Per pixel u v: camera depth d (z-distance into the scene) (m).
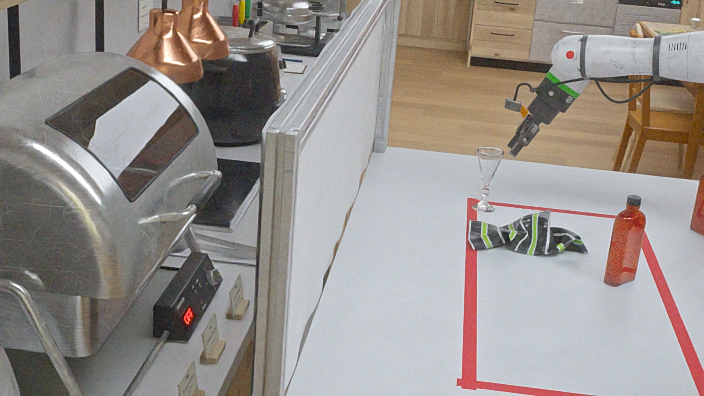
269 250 1.346
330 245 2.302
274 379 1.409
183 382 1.602
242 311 1.946
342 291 2.199
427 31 8.952
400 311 2.129
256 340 1.393
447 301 2.194
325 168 2.016
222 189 2.563
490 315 2.145
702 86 4.852
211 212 2.406
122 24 3.088
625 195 2.979
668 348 2.065
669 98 5.790
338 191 2.382
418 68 8.157
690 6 7.984
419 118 6.692
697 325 2.179
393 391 1.819
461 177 3.017
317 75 1.610
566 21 8.132
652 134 5.141
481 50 8.288
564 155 6.143
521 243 2.512
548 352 2.007
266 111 2.953
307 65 4.098
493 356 1.973
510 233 2.478
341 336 2.002
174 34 2.296
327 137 1.992
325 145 1.980
